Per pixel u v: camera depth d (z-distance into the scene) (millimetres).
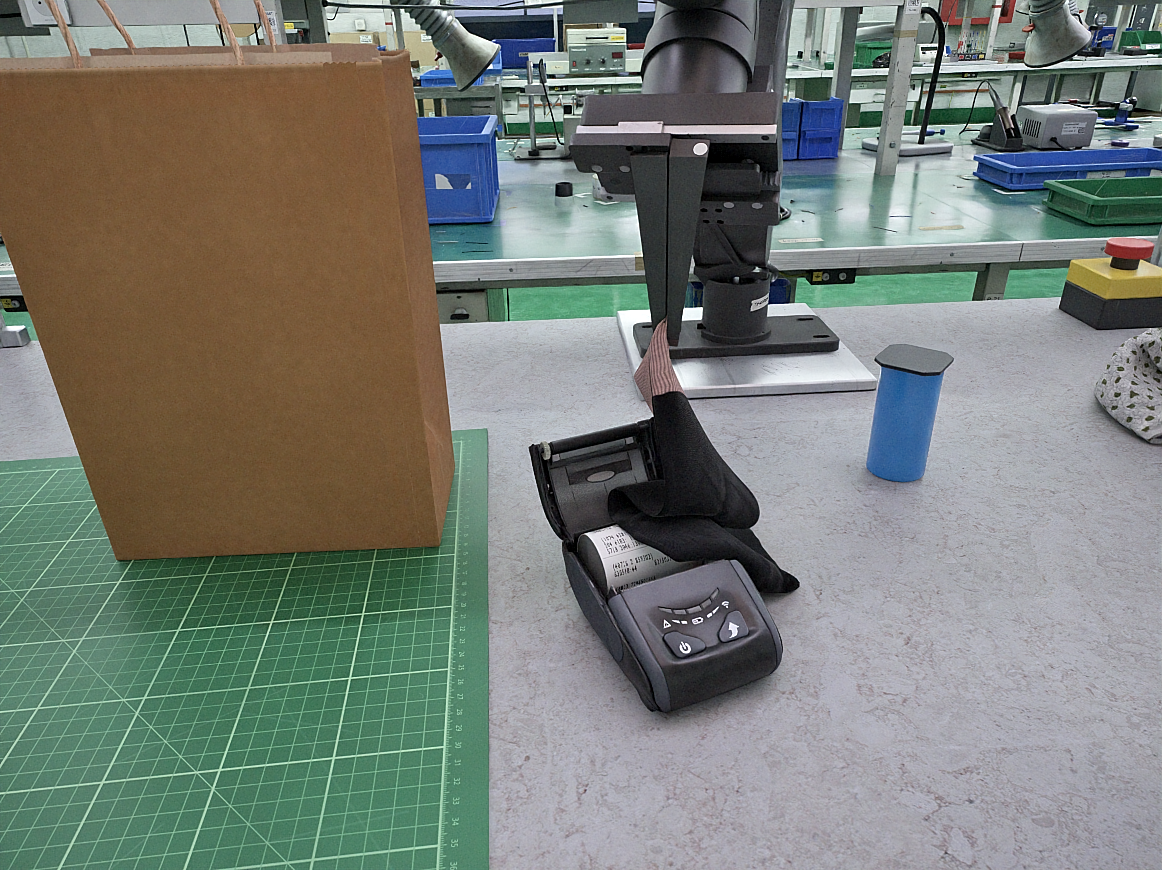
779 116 403
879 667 421
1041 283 3747
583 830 342
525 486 587
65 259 424
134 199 412
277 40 1796
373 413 472
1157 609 456
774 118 395
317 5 2121
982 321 859
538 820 347
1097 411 670
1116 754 370
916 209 1655
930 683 410
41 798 360
